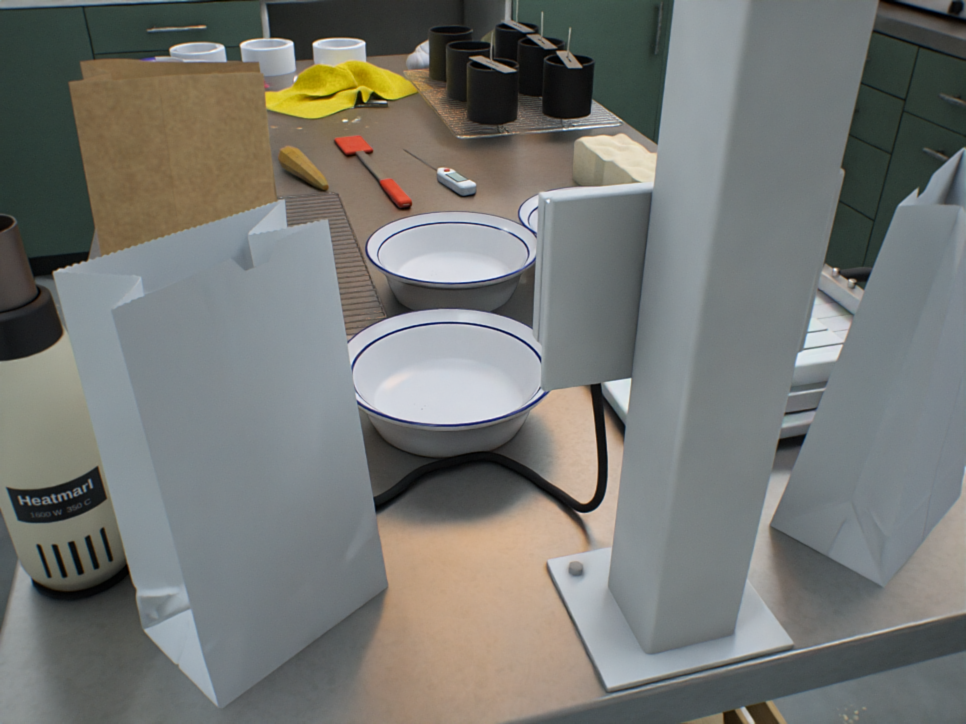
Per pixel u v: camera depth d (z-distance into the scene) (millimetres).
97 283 404
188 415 416
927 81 2139
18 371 477
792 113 357
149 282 437
